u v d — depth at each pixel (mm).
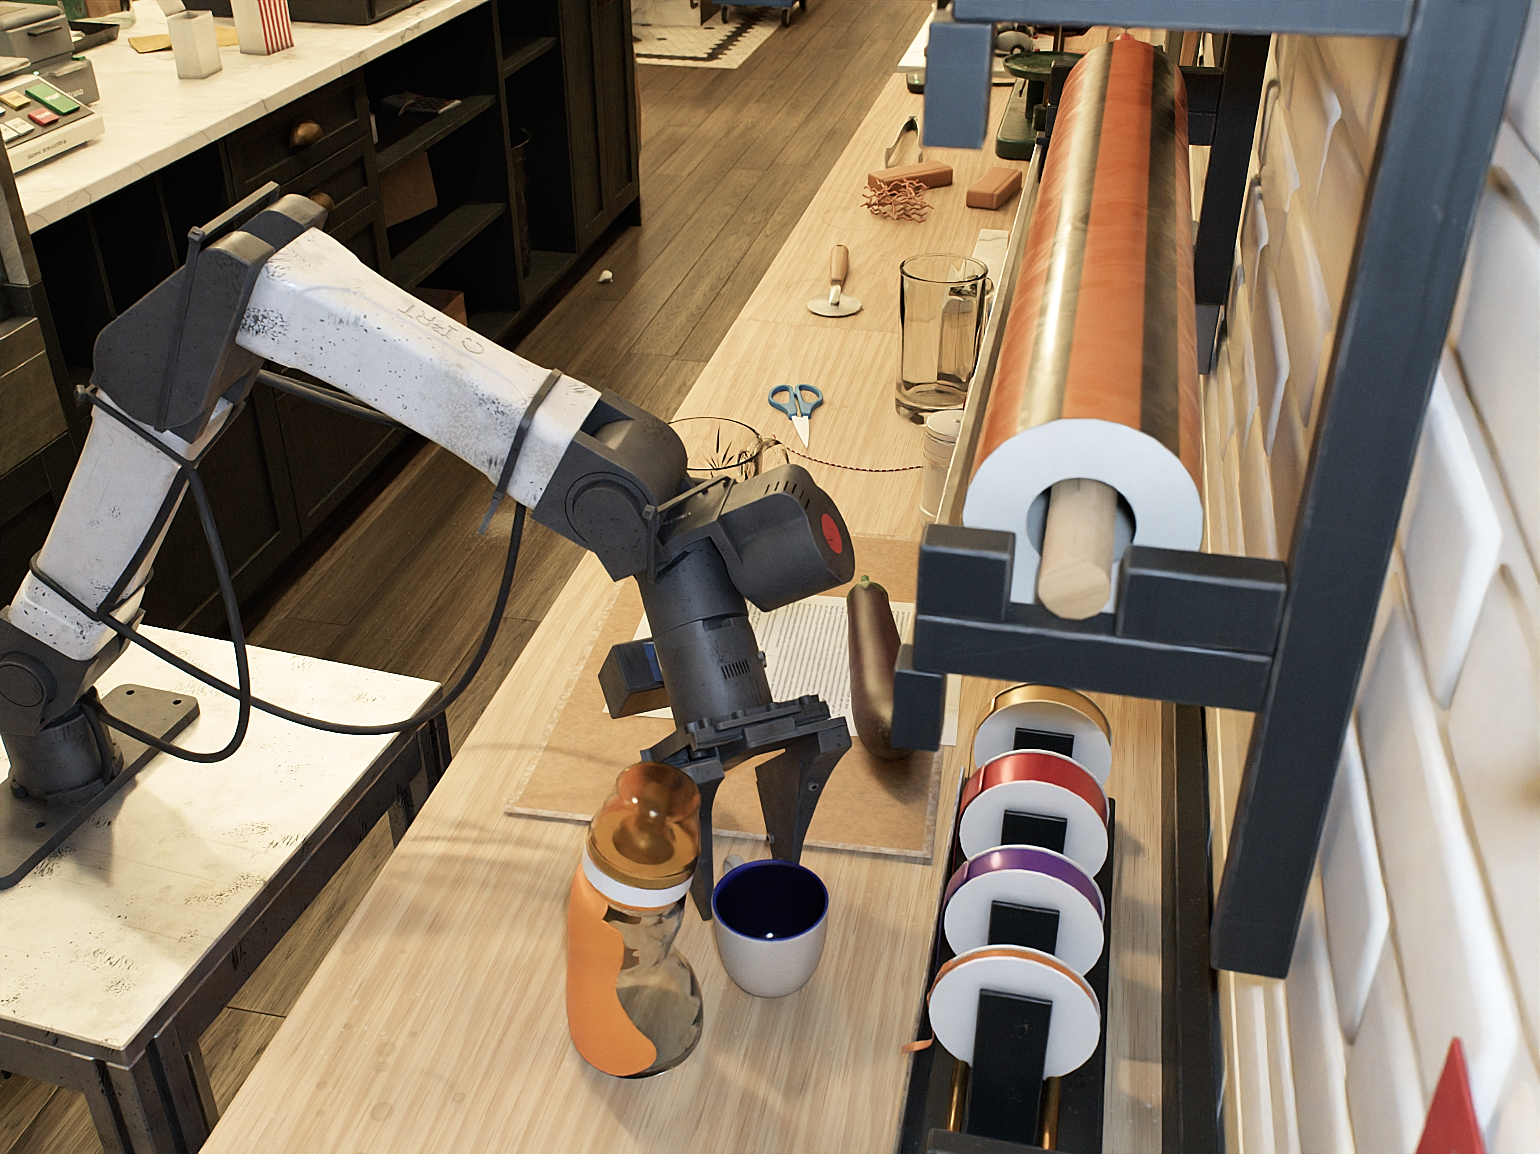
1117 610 505
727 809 985
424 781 1142
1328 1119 495
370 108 3485
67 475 2131
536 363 3883
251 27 2781
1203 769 960
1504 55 394
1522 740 340
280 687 1134
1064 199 762
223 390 828
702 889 843
